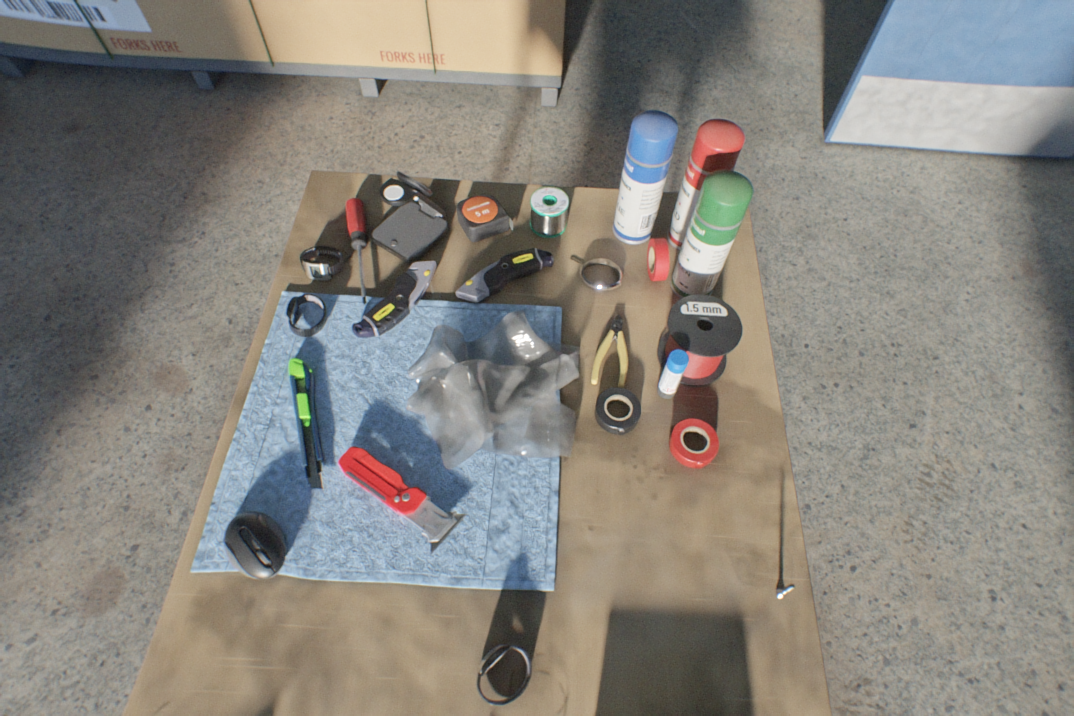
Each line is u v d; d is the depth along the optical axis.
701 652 0.756
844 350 2.027
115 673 1.497
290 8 2.280
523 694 0.727
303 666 0.734
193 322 1.996
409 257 1.028
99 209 2.221
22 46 2.452
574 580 0.792
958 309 2.127
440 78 2.505
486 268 1.015
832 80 2.737
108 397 1.855
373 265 1.035
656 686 0.736
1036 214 2.368
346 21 2.317
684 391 0.934
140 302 2.028
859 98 2.350
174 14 2.309
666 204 1.129
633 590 0.789
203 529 0.809
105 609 1.565
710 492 0.857
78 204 2.230
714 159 0.911
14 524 1.664
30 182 2.274
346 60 2.450
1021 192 2.425
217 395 1.870
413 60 2.442
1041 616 1.636
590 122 2.547
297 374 0.907
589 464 0.870
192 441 1.794
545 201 1.062
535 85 2.519
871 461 1.834
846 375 1.979
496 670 0.738
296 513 0.817
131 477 1.735
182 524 1.675
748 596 0.790
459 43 2.378
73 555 1.627
